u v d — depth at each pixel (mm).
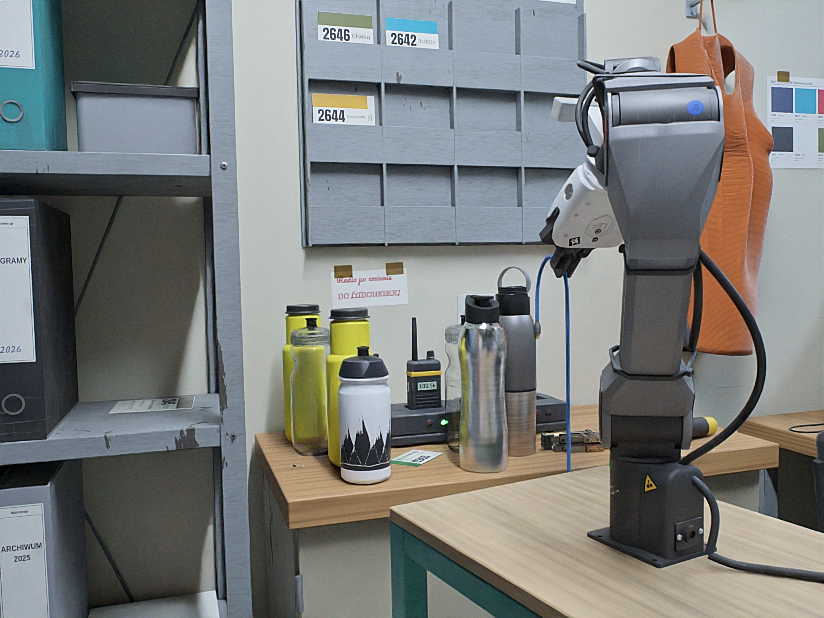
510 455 1152
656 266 567
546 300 1540
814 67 1725
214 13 1009
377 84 1393
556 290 1546
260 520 1380
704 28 1626
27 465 1131
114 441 1002
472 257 1484
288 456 1182
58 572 1018
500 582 650
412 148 1403
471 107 1460
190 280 1319
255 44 1333
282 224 1364
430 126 1436
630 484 691
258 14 1331
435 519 793
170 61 1290
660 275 568
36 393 970
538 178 1513
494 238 1465
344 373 1016
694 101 535
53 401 1032
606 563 667
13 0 938
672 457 689
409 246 1442
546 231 951
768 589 606
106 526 1297
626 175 544
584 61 816
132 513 1310
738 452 1174
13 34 940
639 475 686
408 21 1410
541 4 1495
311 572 995
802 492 1781
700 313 639
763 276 1710
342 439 1024
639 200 546
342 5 1371
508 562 674
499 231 1468
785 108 1705
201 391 1335
